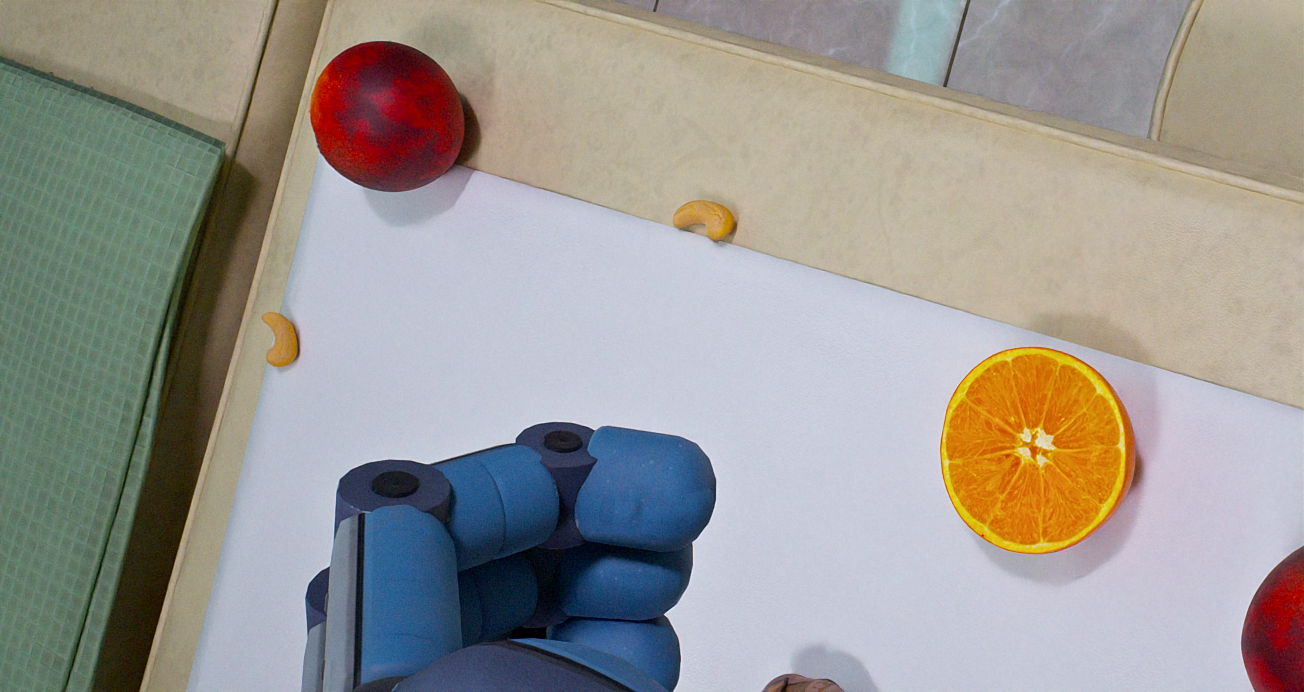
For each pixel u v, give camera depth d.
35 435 0.815
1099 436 0.546
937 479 0.606
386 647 0.155
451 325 0.725
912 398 0.615
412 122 0.686
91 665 0.795
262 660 0.756
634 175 0.690
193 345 0.826
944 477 0.569
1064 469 0.550
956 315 0.610
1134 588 0.566
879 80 0.656
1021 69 1.368
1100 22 1.340
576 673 0.144
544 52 0.722
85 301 0.808
